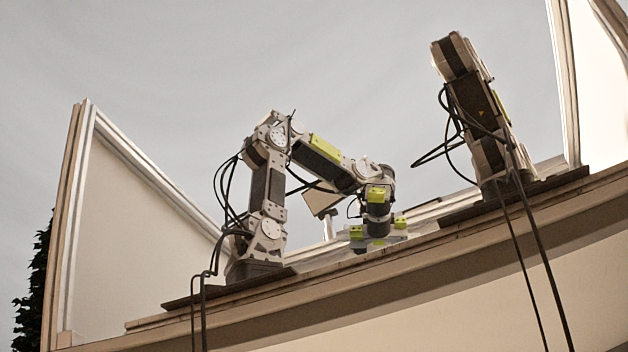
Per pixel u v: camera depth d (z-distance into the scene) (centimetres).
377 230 139.1
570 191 74.3
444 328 96.6
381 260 80.5
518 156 86.9
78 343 95.5
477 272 73.4
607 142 126.9
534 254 71.3
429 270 76.5
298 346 94.5
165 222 157.6
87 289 115.8
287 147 120.4
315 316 79.6
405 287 76.6
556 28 125.8
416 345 101.4
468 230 78.0
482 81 99.8
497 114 94.9
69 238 110.1
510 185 84.3
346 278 79.8
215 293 87.2
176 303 88.7
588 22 107.7
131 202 144.5
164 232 155.2
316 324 79.0
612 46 97.3
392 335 95.7
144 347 88.1
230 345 82.4
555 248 70.7
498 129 98.6
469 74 101.4
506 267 72.7
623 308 108.7
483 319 96.1
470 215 77.9
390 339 97.1
